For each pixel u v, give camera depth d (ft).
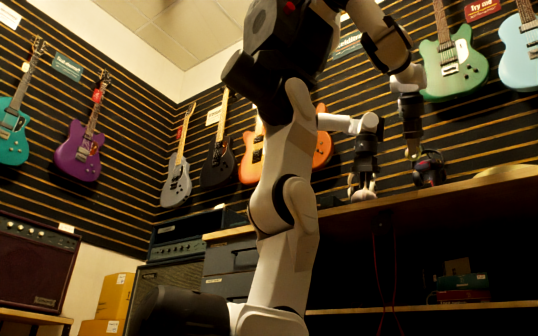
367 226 5.324
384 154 7.263
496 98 6.391
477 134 6.348
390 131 7.380
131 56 11.812
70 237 7.906
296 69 4.206
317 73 4.423
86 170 9.282
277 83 3.984
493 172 4.225
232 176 9.153
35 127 9.025
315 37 4.344
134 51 11.948
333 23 4.500
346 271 6.086
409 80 4.465
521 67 5.922
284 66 4.104
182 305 2.634
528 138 5.855
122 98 11.125
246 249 5.650
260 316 2.829
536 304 3.572
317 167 7.632
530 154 5.752
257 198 3.646
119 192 10.360
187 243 7.845
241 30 11.707
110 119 10.709
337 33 4.558
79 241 7.981
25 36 9.328
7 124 8.149
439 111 6.975
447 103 6.890
